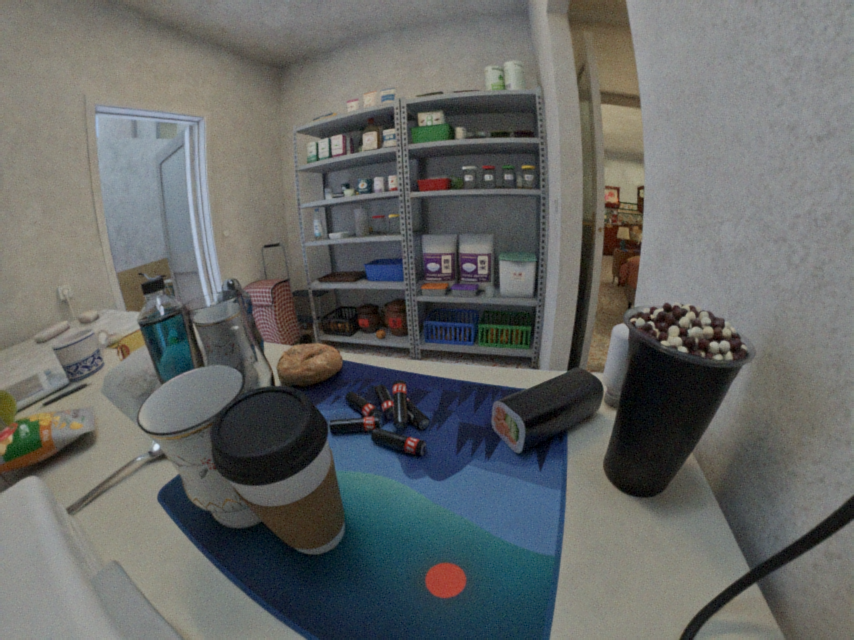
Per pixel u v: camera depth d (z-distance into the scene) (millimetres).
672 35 177
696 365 117
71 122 635
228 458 102
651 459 153
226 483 142
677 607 85
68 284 783
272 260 2447
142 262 3121
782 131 94
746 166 139
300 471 114
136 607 53
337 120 1742
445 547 157
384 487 208
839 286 73
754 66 98
